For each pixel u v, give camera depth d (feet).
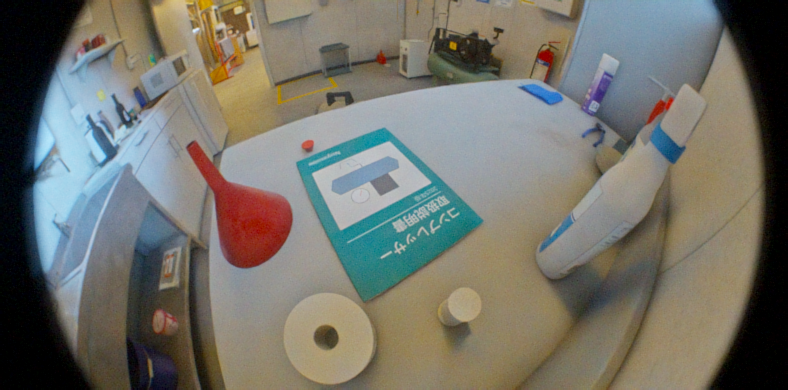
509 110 1.606
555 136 1.398
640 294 0.324
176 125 3.368
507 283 0.707
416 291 0.701
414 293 0.696
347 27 8.787
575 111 1.816
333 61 9.834
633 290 0.374
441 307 0.641
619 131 1.633
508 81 2.133
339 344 0.484
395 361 0.542
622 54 1.207
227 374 0.422
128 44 1.726
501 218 0.903
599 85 1.503
